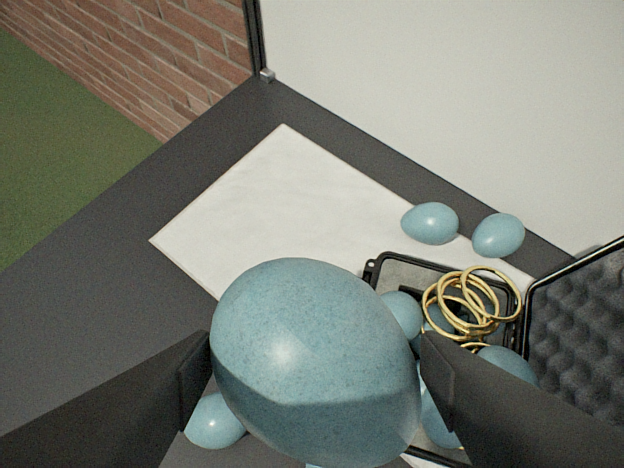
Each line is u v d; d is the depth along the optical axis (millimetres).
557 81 463
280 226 646
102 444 77
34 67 2006
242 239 635
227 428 460
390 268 540
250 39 736
